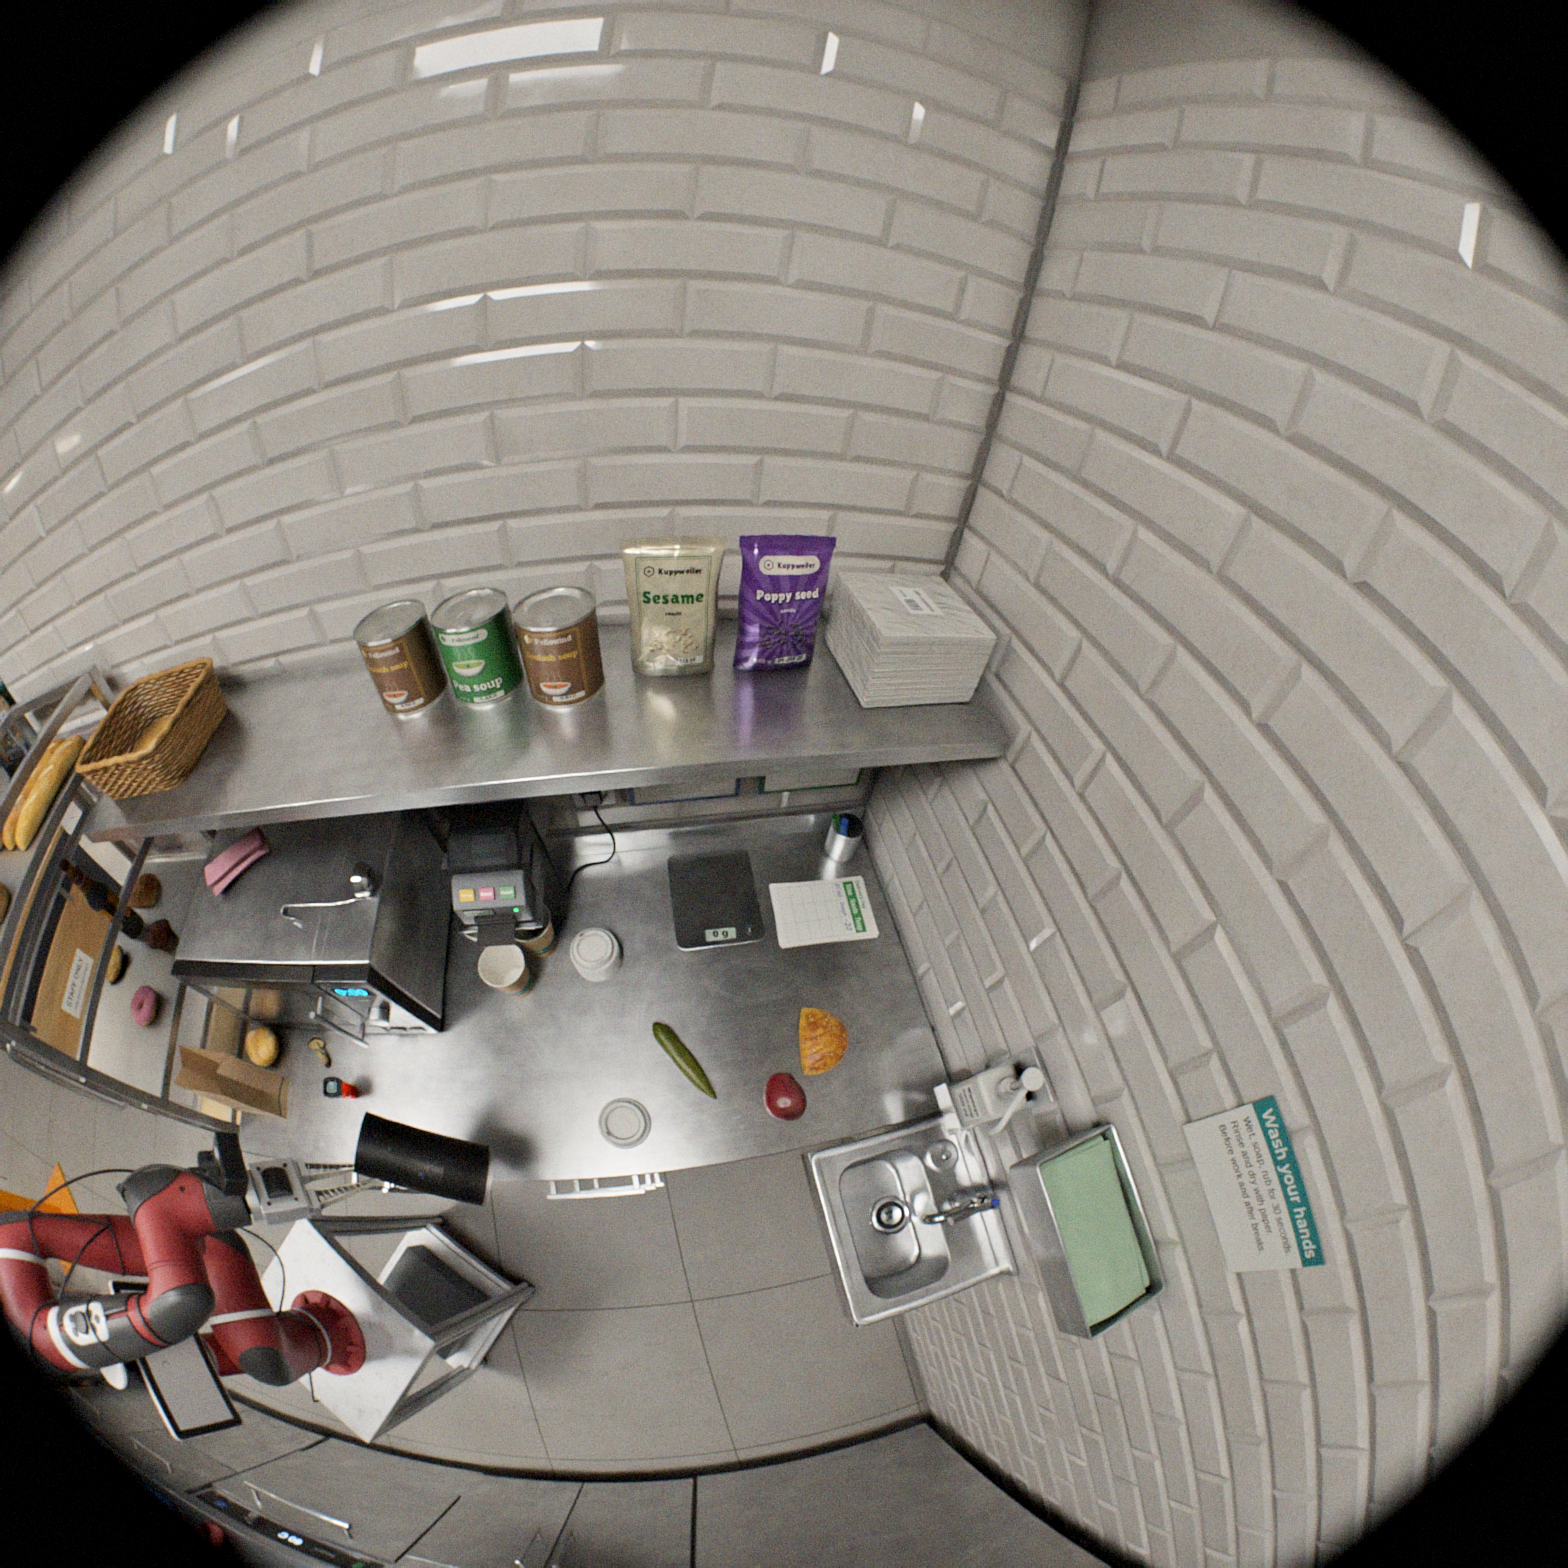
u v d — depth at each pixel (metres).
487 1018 0.847
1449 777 0.162
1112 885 0.519
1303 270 0.130
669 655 0.624
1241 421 0.265
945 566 0.776
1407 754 0.196
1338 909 0.255
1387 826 0.214
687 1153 0.754
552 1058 0.824
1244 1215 0.274
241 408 0.295
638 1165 0.727
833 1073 0.881
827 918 1.093
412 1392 0.627
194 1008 1.231
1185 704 0.404
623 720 0.599
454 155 0.186
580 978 0.936
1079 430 0.449
